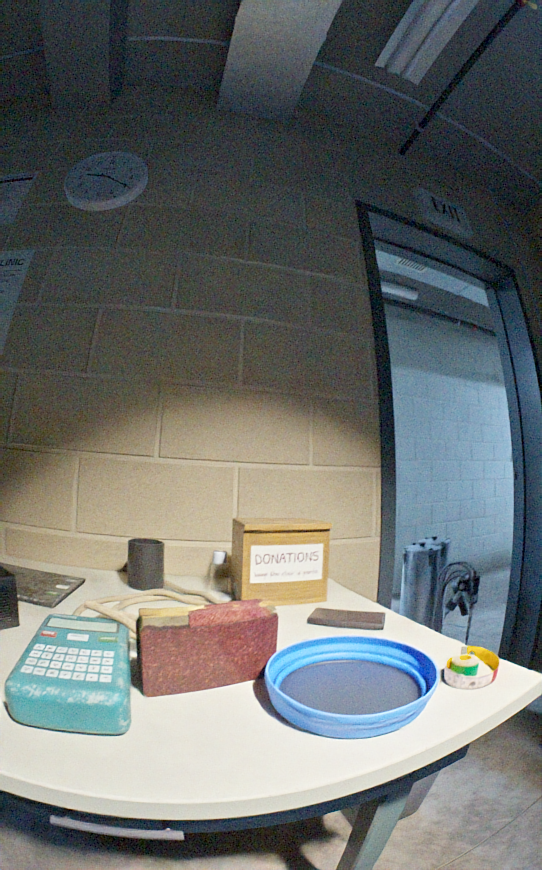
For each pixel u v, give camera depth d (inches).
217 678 11.51
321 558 24.24
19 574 20.75
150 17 27.76
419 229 48.40
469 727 6.90
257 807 5.11
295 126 48.14
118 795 4.53
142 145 39.69
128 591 23.58
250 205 41.13
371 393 39.55
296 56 33.41
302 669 13.13
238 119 45.37
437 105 39.77
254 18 26.27
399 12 24.41
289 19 26.23
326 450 36.60
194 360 35.13
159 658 10.63
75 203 34.65
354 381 39.11
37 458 29.41
